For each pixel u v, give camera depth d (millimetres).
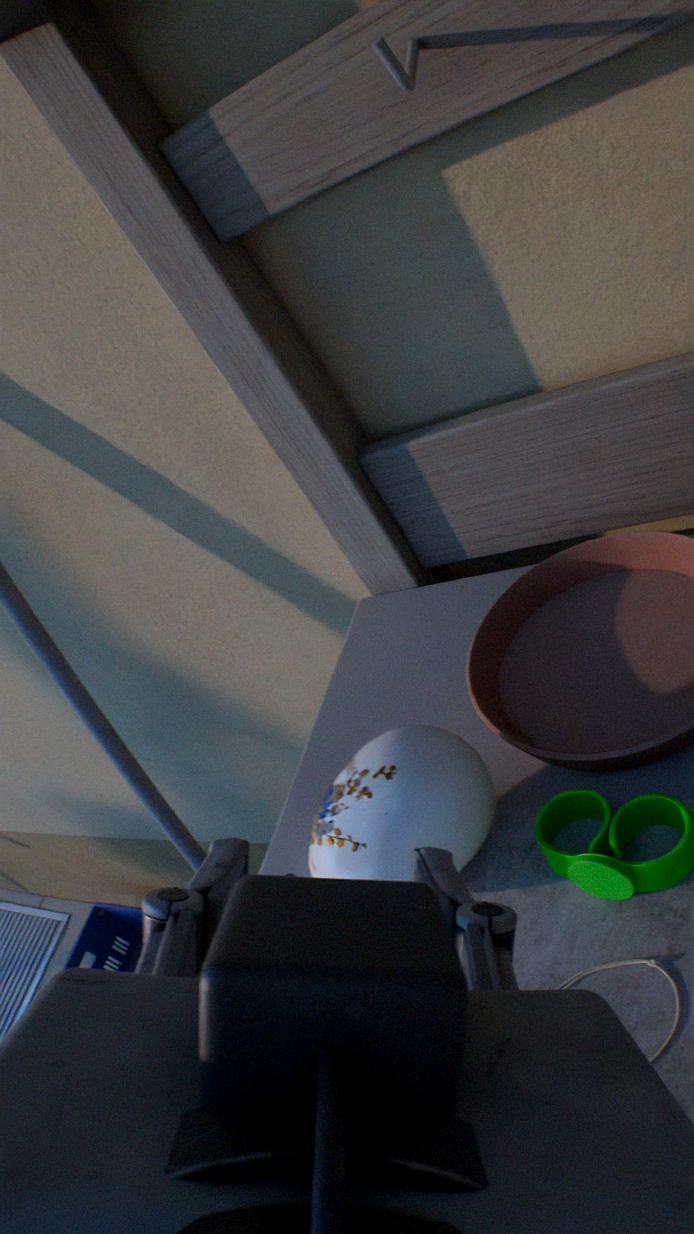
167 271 425
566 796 353
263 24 346
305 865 432
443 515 534
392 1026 81
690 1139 78
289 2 335
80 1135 76
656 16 278
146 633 814
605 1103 86
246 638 769
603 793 370
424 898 107
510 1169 74
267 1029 81
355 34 314
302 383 476
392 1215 66
